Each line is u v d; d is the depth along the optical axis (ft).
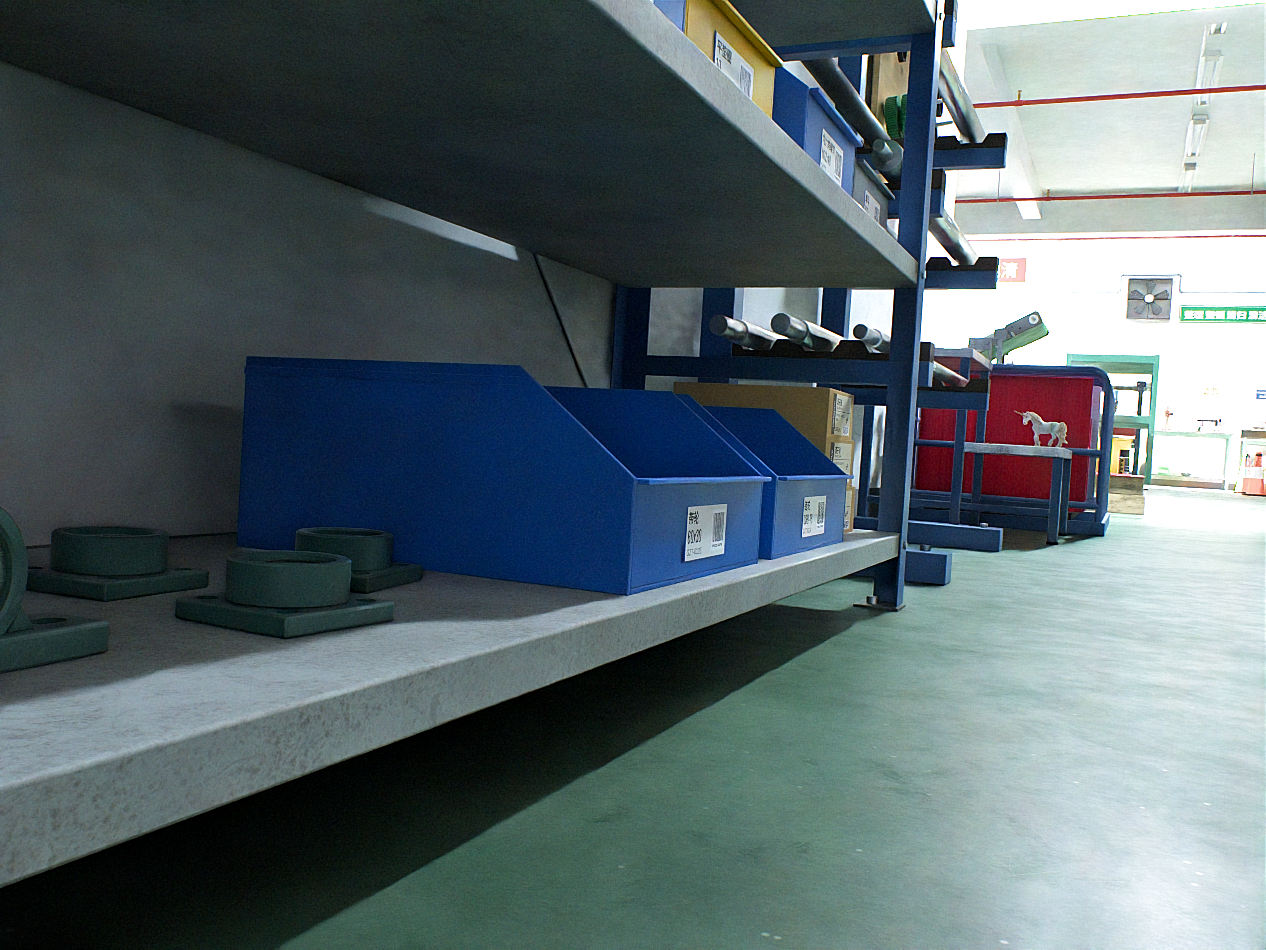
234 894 1.540
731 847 1.838
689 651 3.541
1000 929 1.582
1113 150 39.477
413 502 2.624
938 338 14.189
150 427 2.910
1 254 2.499
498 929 1.483
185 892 1.536
